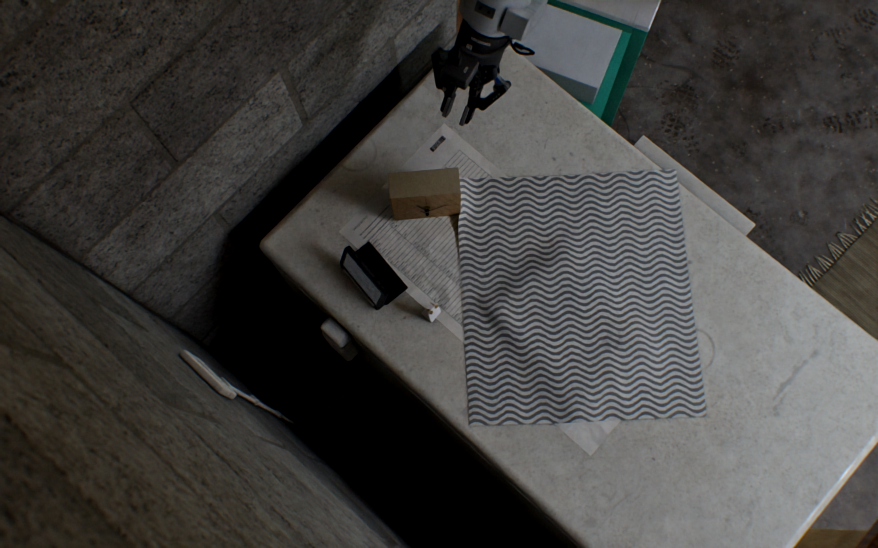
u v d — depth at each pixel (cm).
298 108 164.1
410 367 164.4
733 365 164.1
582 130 175.5
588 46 245.8
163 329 162.1
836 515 239.9
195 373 139.7
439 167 173.8
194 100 135.2
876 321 251.8
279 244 170.2
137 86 122.2
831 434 161.1
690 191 174.6
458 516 240.2
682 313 166.4
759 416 161.9
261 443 129.4
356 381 249.1
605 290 166.7
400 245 170.0
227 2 125.0
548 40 246.3
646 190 172.2
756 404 162.4
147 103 126.5
